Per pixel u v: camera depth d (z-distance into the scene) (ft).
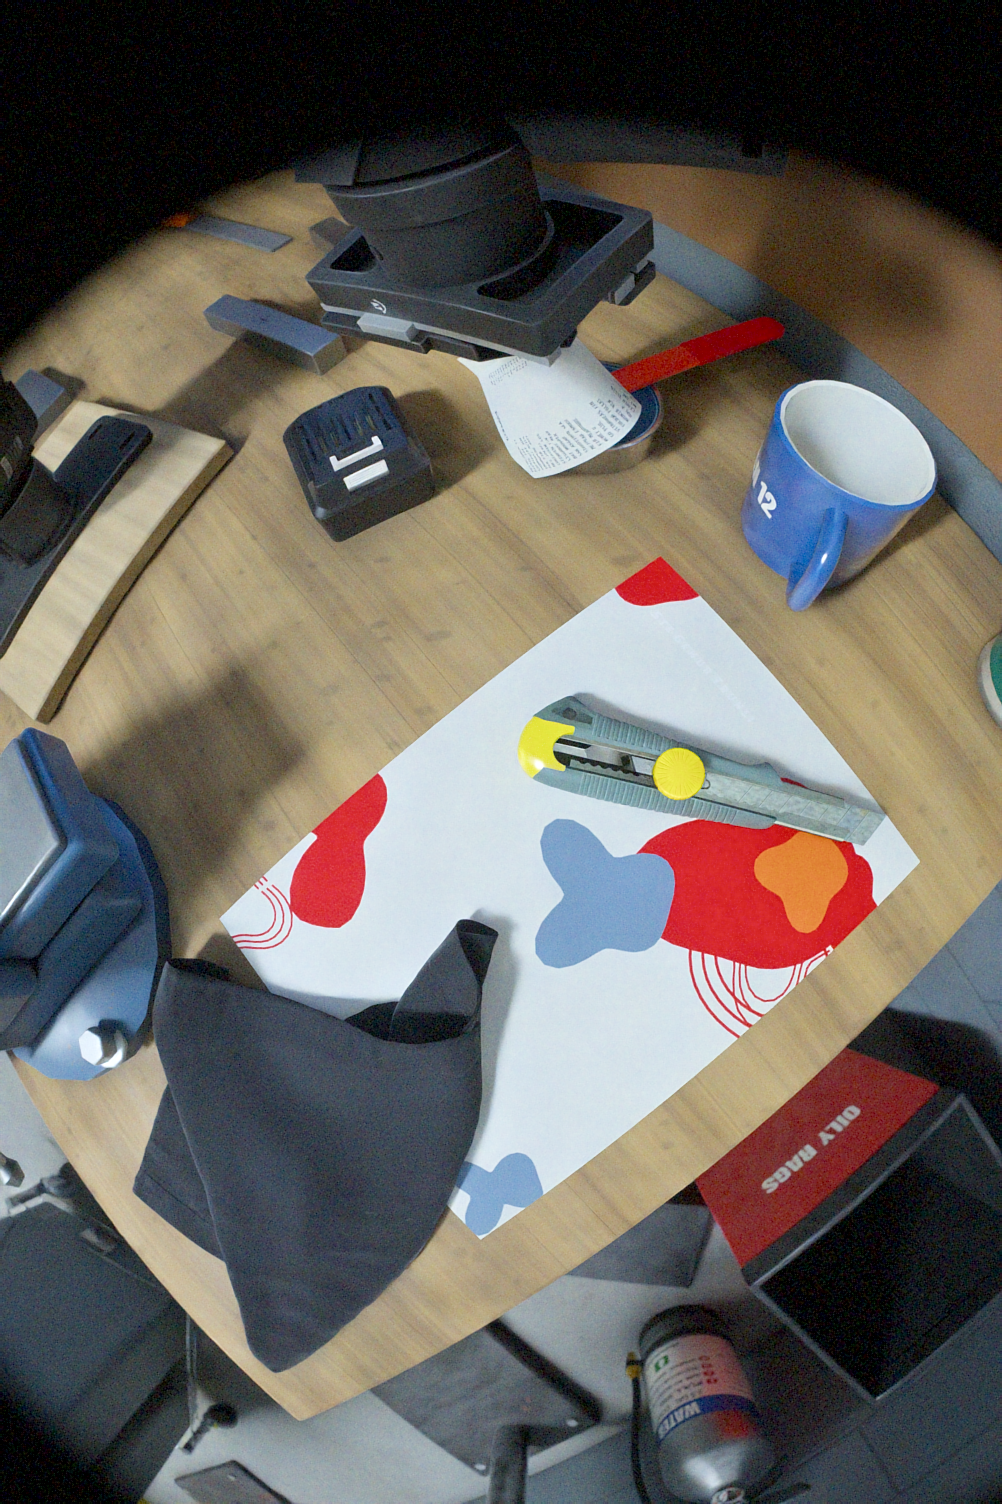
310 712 1.118
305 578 1.135
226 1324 1.044
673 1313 3.804
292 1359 0.988
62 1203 3.889
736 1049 1.085
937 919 1.099
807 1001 1.090
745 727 1.117
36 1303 2.386
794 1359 3.470
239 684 1.122
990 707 1.105
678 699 1.119
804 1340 2.290
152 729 1.117
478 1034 1.026
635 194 0.946
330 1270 1.003
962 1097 2.356
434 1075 1.001
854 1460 2.307
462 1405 3.670
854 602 1.135
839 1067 3.499
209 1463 3.724
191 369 1.180
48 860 0.730
